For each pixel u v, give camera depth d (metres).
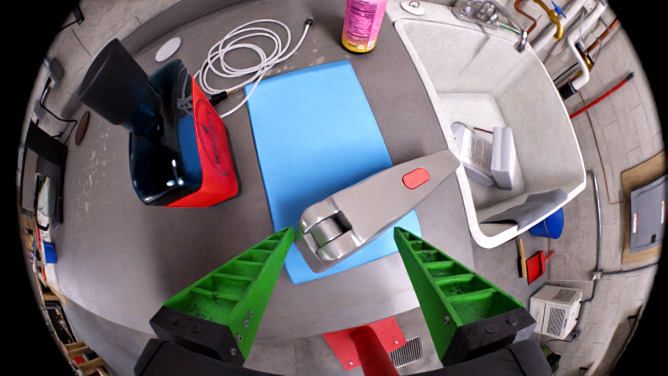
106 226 0.233
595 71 0.424
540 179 0.615
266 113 0.287
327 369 1.014
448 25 0.412
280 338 0.241
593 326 0.436
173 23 0.293
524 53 0.477
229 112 0.281
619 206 0.452
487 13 0.404
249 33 0.314
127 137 0.264
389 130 0.299
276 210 0.262
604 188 0.621
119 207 0.244
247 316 0.076
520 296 1.169
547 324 0.885
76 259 0.197
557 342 0.848
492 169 0.531
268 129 0.283
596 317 0.448
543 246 1.251
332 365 1.022
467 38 0.448
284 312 0.249
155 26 0.265
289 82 0.297
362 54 0.317
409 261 0.125
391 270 0.268
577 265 0.878
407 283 0.267
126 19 0.179
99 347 0.627
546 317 0.920
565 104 0.864
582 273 0.802
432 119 0.308
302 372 0.997
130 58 0.070
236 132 0.282
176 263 0.244
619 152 0.414
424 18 0.407
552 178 0.553
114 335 0.792
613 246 0.483
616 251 0.435
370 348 0.812
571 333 0.685
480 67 0.582
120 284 0.220
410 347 1.070
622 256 0.344
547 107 0.503
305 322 0.248
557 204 0.350
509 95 0.672
